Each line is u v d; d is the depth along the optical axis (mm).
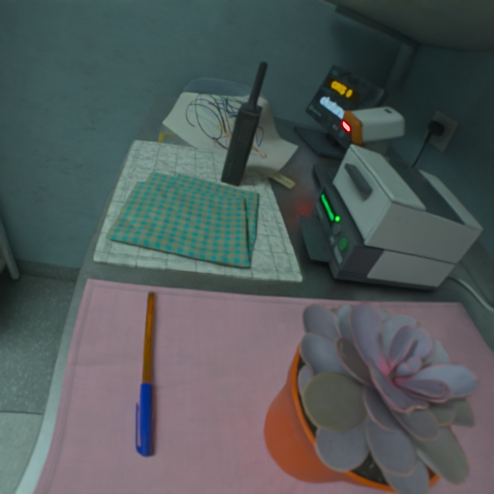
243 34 693
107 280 284
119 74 724
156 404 209
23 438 747
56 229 1056
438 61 595
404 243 331
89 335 235
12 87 680
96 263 295
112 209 356
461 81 534
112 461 167
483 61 491
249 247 364
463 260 505
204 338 266
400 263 355
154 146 505
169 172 451
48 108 744
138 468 168
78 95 740
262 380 248
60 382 197
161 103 703
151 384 213
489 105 474
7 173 858
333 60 757
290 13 657
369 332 163
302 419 137
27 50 628
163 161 472
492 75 473
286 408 160
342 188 397
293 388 150
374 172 328
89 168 911
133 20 626
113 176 945
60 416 177
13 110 723
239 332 280
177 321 272
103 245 310
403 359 147
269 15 659
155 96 788
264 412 226
